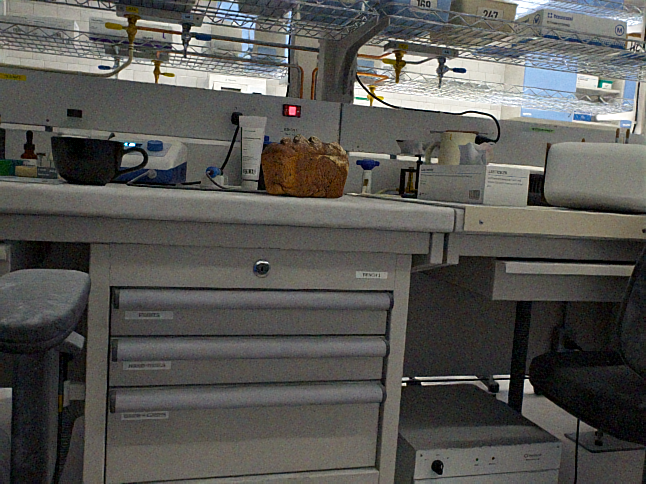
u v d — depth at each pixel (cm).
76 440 199.3
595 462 208.8
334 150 108.6
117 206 86.1
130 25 138.4
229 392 96.5
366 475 106.1
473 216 101.0
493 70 539.7
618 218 108.8
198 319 96.4
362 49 216.5
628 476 199.8
